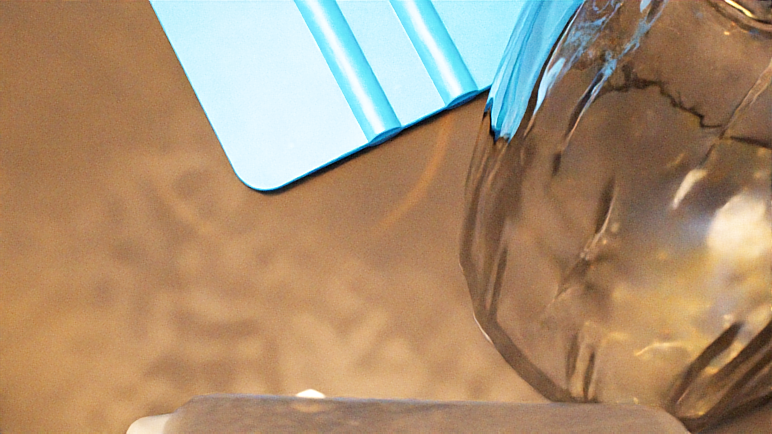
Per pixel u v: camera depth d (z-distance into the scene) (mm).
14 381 413
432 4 430
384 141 426
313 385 414
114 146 426
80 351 415
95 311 417
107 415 411
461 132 428
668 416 121
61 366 414
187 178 425
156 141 427
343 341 416
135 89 430
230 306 418
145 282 419
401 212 424
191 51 427
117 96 429
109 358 414
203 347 415
